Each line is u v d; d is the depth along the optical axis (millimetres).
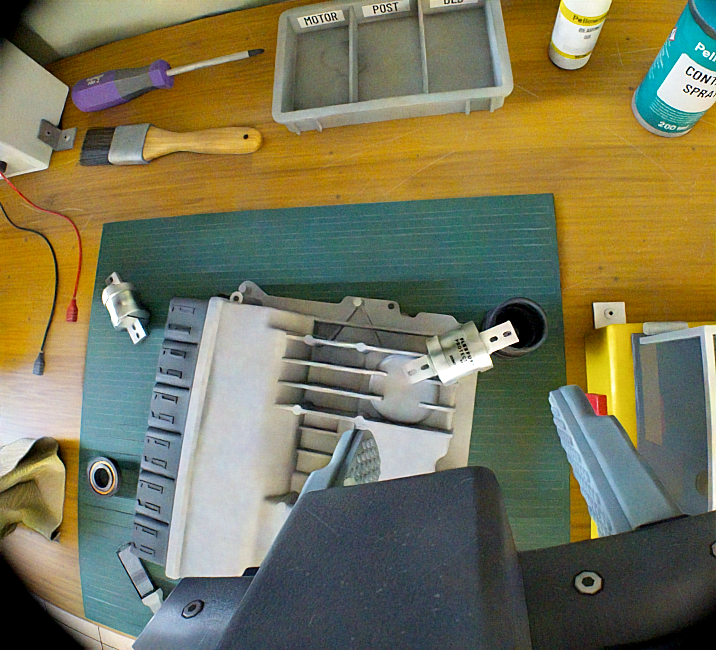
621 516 77
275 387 259
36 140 360
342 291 303
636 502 78
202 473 252
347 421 270
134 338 306
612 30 311
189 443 255
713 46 198
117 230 348
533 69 315
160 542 248
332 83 338
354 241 309
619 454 95
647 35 305
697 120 268
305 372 276
